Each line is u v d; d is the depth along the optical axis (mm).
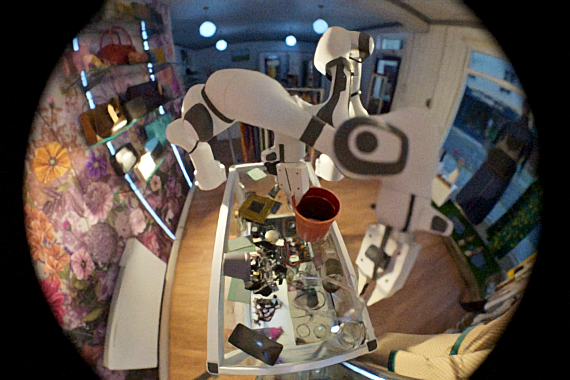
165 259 1174
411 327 811
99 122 423
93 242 474
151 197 1134
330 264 463
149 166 829
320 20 1882
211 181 781
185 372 603
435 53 1259
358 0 1041
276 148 428
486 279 732
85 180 465
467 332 135
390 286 185
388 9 1033
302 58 5528
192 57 4308
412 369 162
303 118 317
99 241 520
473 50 670
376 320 935
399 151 166
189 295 1105
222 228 621
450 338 186
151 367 465
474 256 987
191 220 1735
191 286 1170
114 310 423
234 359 368
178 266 1298
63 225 297
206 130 349
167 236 1296
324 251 1466
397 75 2229
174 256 1320
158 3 670
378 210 218
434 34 1082
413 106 2132
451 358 101
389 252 204
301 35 4152
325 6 1685
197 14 1595
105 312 390
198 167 713
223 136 3320
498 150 621
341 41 337
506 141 530
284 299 851
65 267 254
